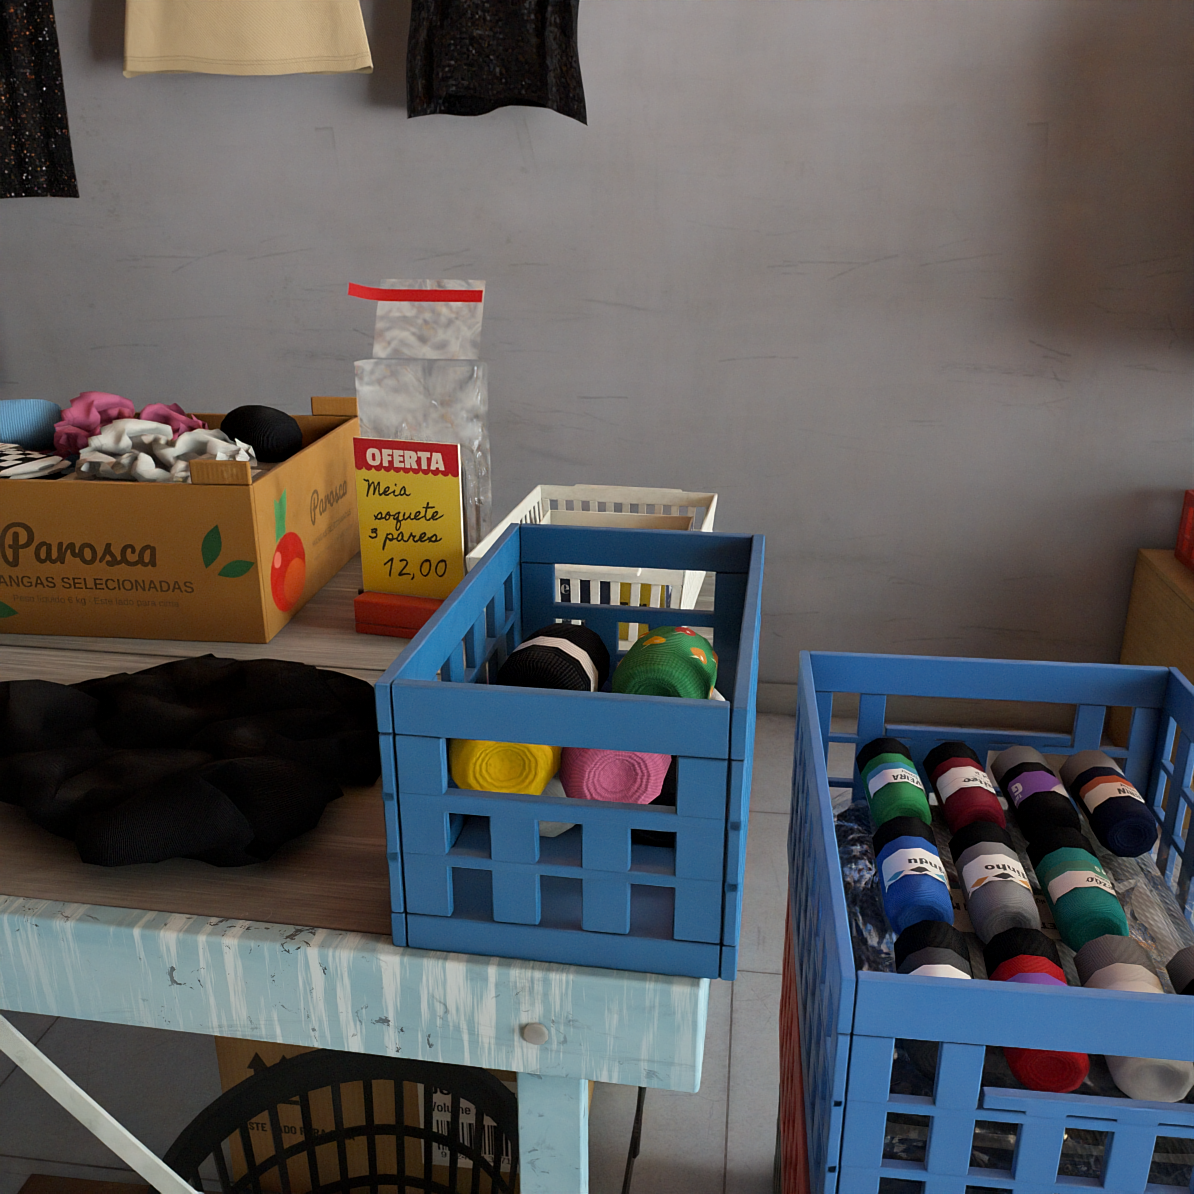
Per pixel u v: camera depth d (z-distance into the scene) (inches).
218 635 41.64
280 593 42.68
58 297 92.63
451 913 24.56
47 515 40.71
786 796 83.00
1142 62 76.81
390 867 24.30
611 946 24.06
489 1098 42.33
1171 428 84.37
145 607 41.55
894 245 82.75
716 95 81.04
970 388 85.36
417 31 78.21
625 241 85.19
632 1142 47.41
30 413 49.48
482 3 77.12
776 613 93.32
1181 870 39.21
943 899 32.39
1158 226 80.00
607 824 23.10
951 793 38.16
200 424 51.37
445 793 23.54
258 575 40.67
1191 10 75.44
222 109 85.96
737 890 23.11
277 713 31.46
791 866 42.26
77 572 41.35
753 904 70.52
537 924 24.32
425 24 78.19
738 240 84.09
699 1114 54.56
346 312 89.84
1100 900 31.98
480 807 23.44
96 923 25.82
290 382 92.37
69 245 91.06
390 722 23.14
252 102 85.49
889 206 81.93
